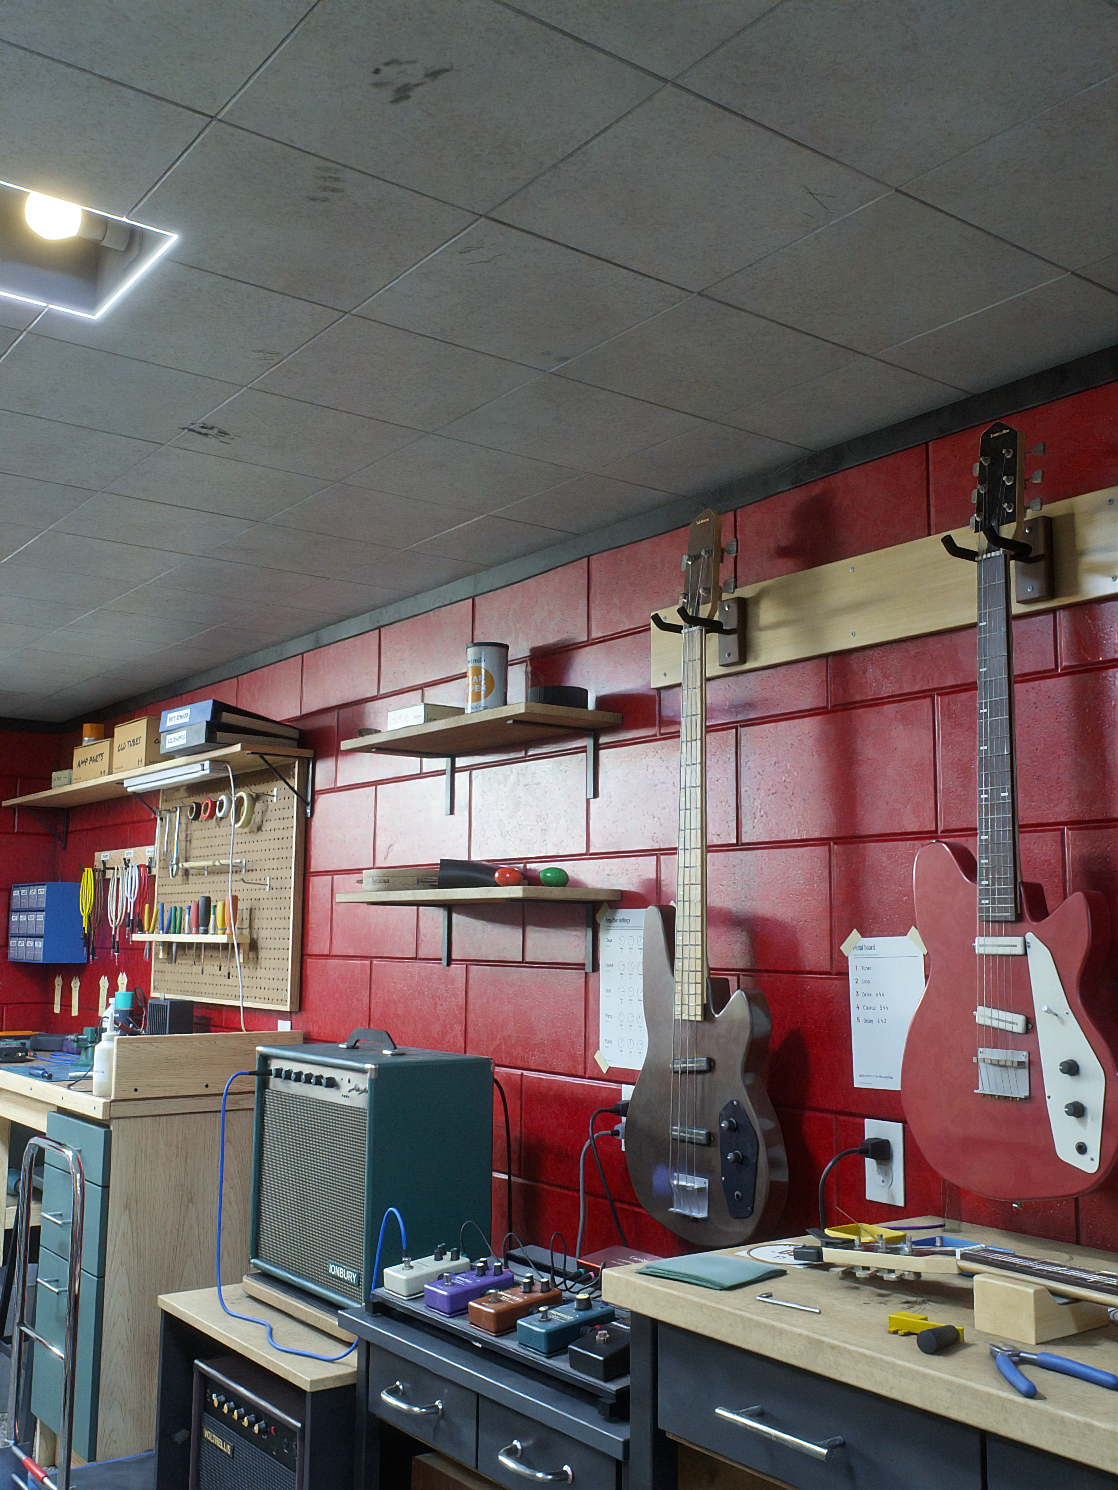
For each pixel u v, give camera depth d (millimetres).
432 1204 2439
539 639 2856
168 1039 3308
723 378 1975
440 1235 2443
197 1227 3314
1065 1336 1369
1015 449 1854
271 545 2848
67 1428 2668
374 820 3334
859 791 2145
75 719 5154
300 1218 2580
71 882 4838
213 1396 2565
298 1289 2586
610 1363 1746
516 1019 2806
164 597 3298
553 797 2771
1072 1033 1675
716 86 1298
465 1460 1951
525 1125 2752
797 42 1233
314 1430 2188
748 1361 1475
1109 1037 1653
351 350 1892
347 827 3437
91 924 4848
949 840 2004
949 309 1753
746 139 1383
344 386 2016
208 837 4047
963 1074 1798
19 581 3161
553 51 1248
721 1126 2141
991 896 1780
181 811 4219
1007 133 1369
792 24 1209
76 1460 3335
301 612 3439
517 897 2460
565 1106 2656
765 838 2297
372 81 1294
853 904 2136
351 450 2283
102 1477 2972
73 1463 3349
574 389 2020
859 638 2145
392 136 1383
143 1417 3197
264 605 3369
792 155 1411
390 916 3236
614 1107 2465
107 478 2435
